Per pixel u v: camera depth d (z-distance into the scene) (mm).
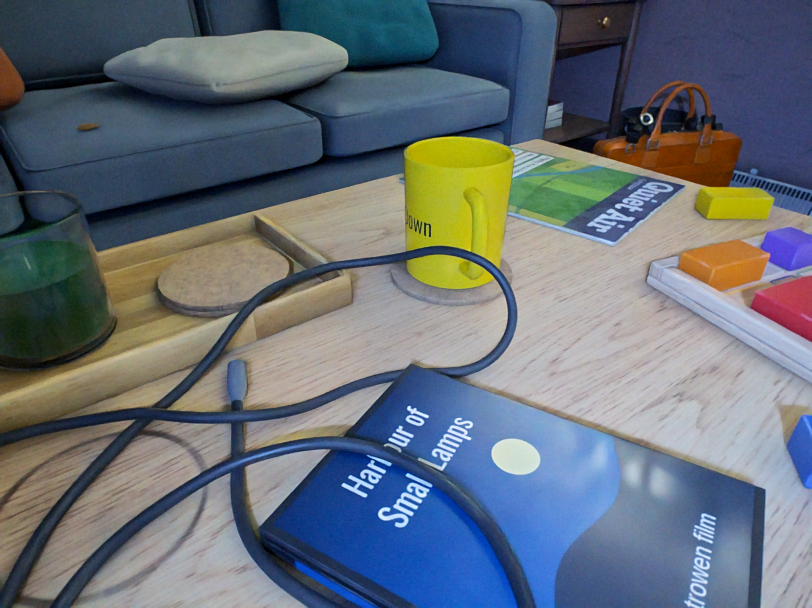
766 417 317
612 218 549
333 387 342
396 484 260
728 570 221
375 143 1206
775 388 338
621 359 364
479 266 381
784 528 254
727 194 553
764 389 338
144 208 1027
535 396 334
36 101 1190
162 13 1385
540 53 1411
